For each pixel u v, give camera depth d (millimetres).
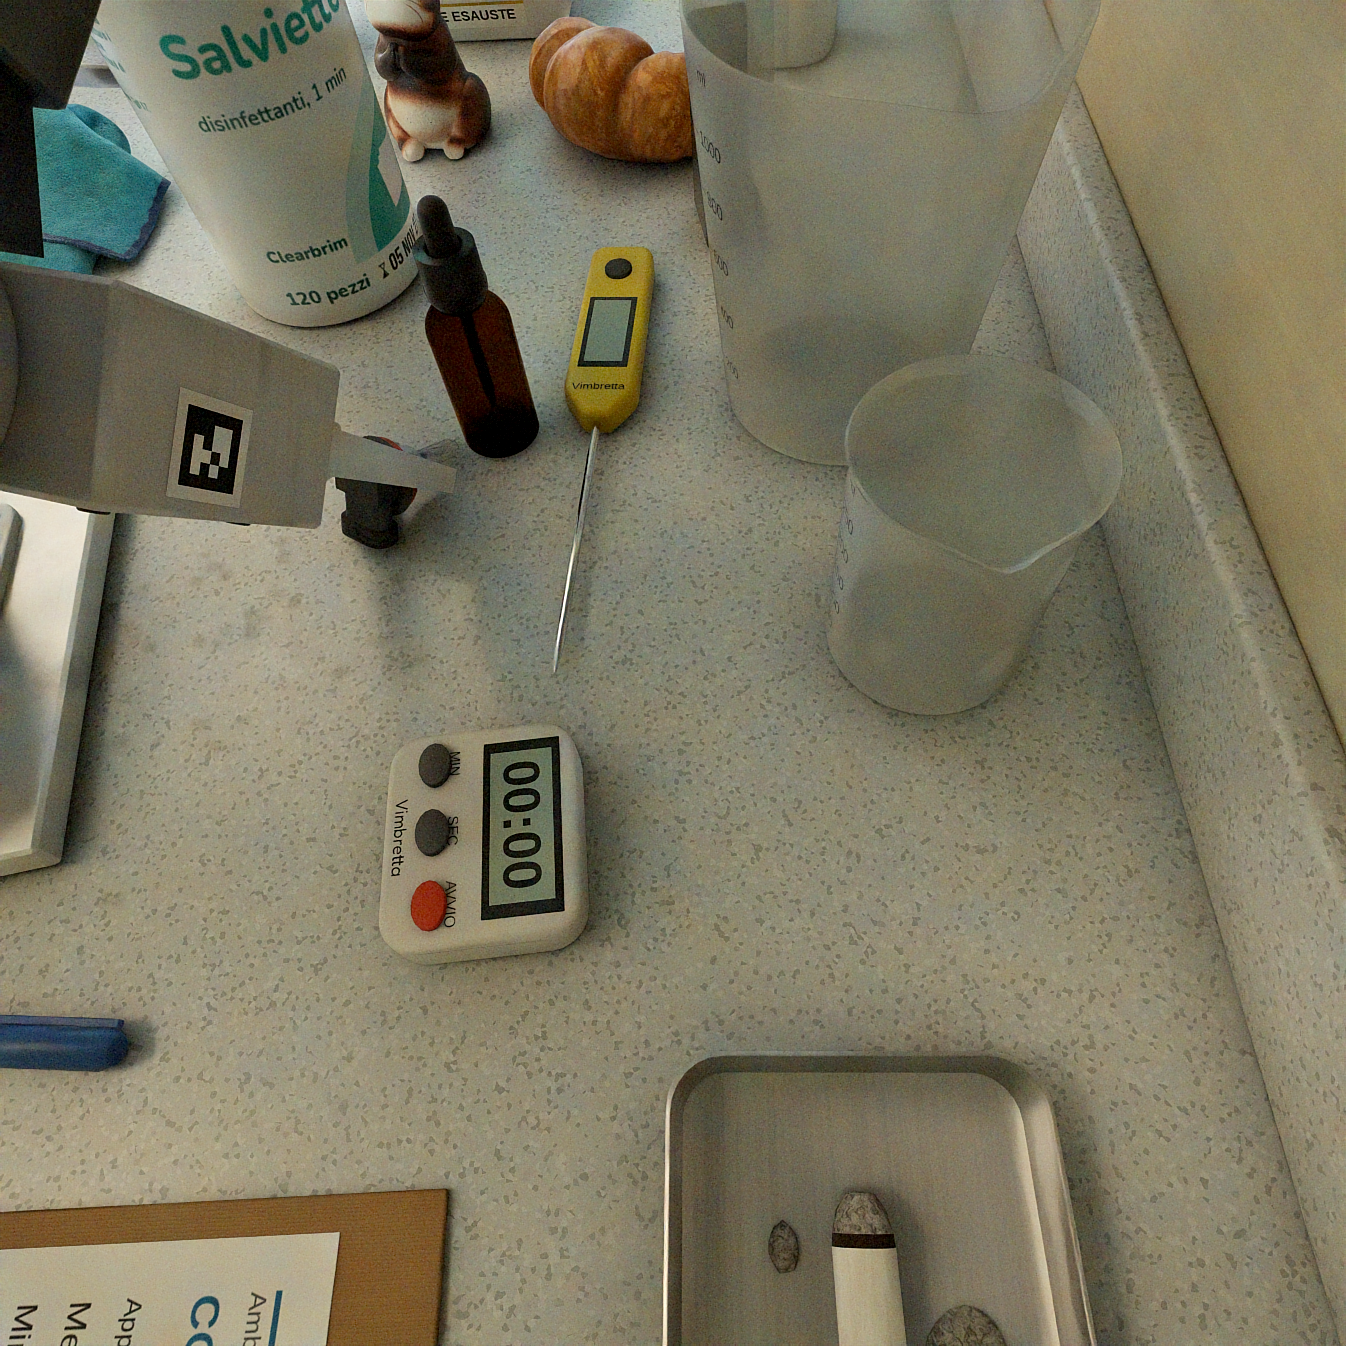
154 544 371
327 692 330
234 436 199
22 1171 255
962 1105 248
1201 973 263
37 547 353
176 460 184
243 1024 272
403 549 361
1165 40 318
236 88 337
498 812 281
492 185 484
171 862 300
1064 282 375
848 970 269
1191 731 280
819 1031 261
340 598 351
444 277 310
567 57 450
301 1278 236
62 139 471
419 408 402
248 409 201
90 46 591
